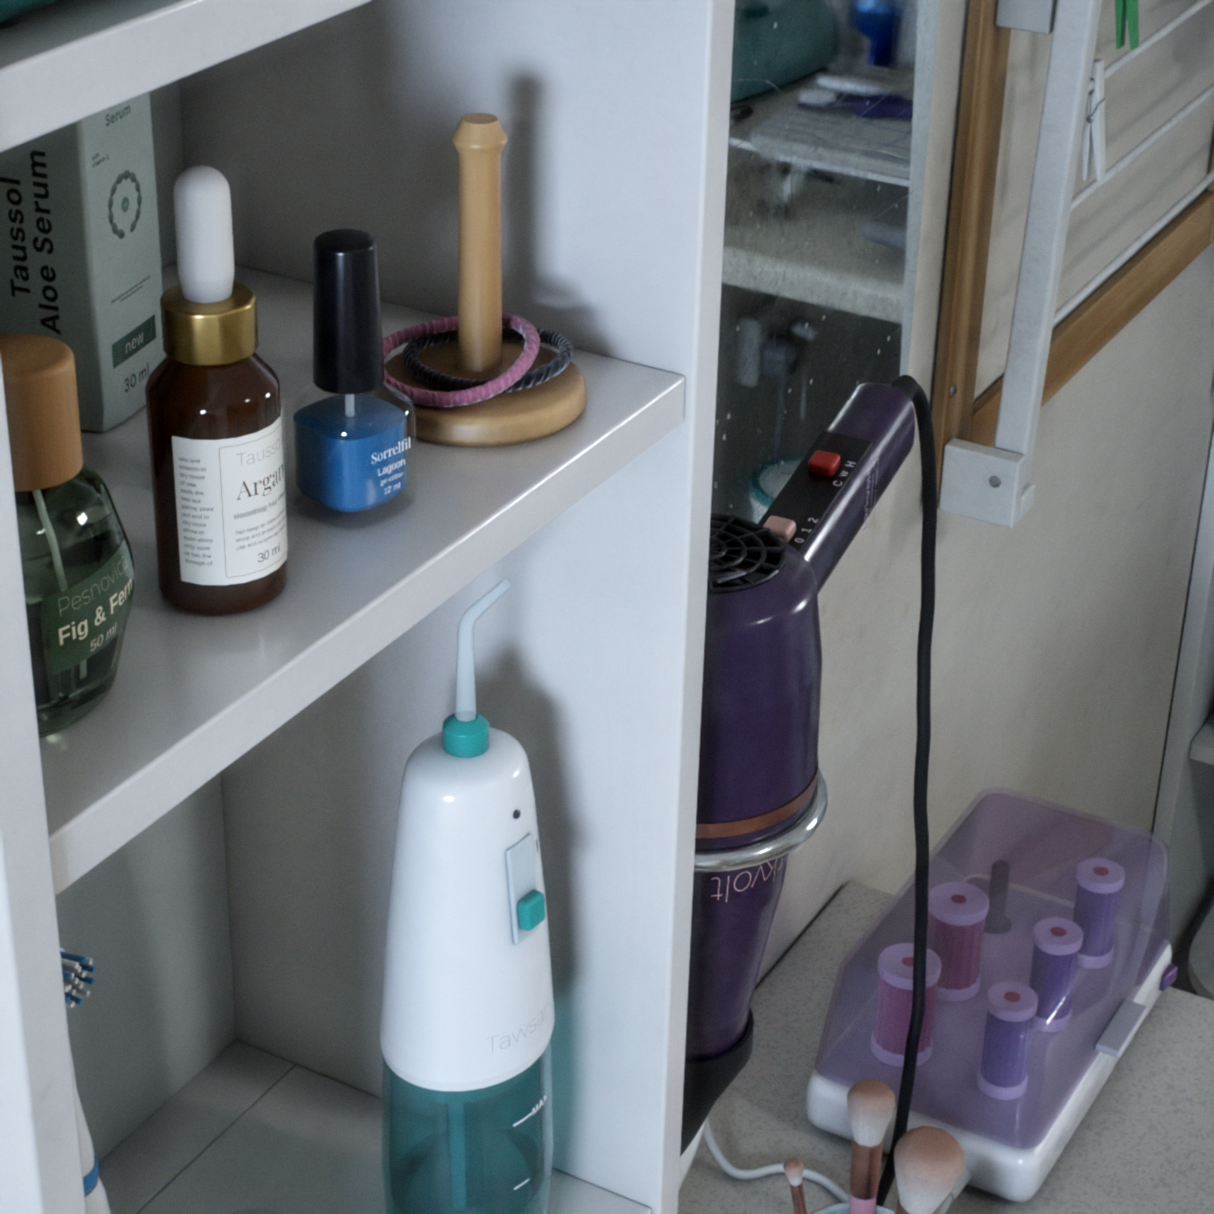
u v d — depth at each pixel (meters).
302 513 0.698
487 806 0.809
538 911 0.830
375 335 0.676
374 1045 0.988
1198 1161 1.441
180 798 0.600
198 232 0.606
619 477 0.815
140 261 0.735
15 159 0.704
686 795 0.865
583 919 0.904
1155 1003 1.566
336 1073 1.006
